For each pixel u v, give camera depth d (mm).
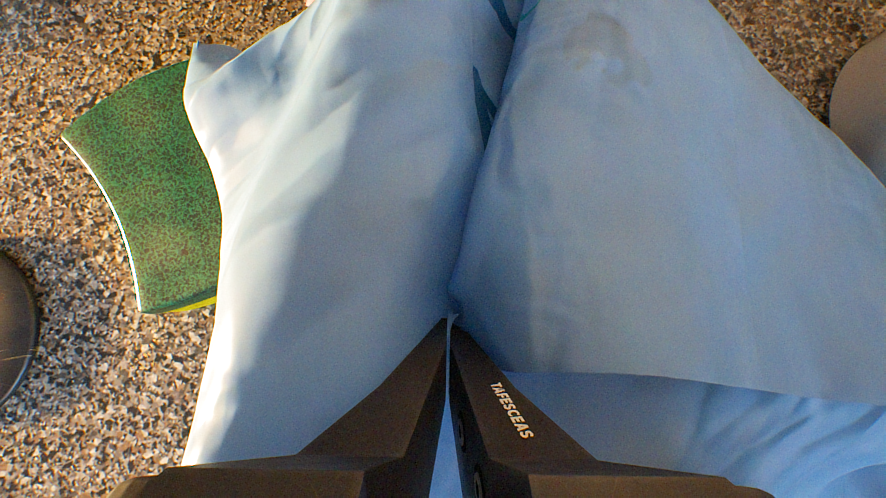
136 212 169
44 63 207
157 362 190
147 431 187
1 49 208
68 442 187
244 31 206
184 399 188
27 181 201
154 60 206
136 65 205
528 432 74
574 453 70
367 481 50
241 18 207
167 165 170
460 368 95
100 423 188
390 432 74
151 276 166
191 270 166
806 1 200
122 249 196
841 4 199
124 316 192
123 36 207
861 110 176
